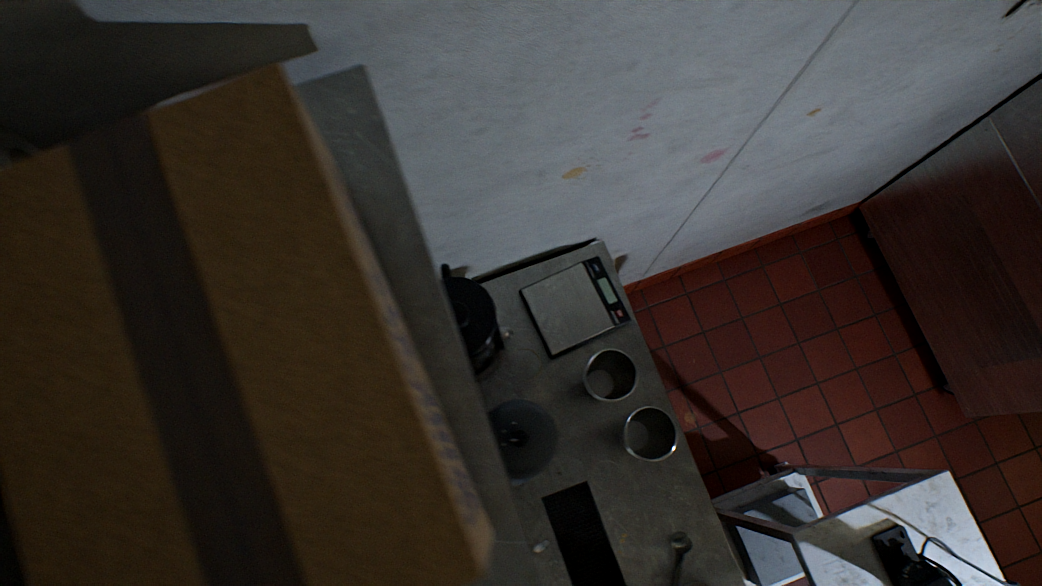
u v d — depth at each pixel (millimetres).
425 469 342
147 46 538
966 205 1941
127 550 334
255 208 375
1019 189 1757
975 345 2092
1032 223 1753
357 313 361
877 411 2387
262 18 553
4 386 353
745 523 1686
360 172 563
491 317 1164
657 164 1248
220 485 341
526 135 936
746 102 1110
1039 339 1852
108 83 562
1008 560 2269
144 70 562
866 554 1392
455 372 524
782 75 1055
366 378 353
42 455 345
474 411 517
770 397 2399
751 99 1106
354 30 606
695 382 2415
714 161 1354
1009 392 2027
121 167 381
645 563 1415
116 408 350
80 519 338
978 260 1969
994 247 1898
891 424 2375
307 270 367
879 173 2056
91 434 347
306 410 349
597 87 875
